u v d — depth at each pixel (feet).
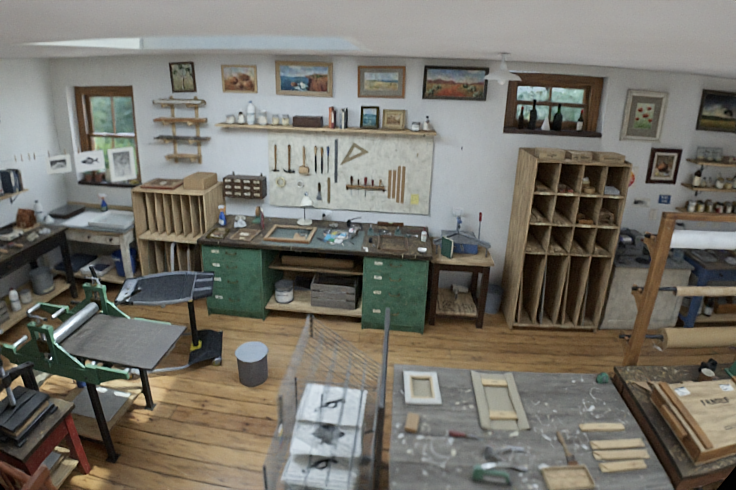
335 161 14.709
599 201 12.393
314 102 14.387
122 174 14.846
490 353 12.551
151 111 15.093
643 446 6.057
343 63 13.947
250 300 13.789
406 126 14.272
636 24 3.159
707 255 12.539
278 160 14.944
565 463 5.917
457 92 13.716
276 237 13.371
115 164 14.597
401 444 6.383
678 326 13.625
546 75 13.749
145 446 8.714
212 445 8.949
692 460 5.268
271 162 14.991
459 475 5.804
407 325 13.418
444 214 14.942
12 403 6.552
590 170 13.130
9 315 12.006
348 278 15.845
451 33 5.000
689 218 6.961
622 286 13.094
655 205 14.042
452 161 14.416
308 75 14.061
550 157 12.348
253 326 13.624
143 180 15.850
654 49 5.264
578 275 13.537
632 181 13.906
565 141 13.829
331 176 14.891
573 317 13.636
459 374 8.035
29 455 6.081
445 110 13.997
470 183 14.551
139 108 15.108
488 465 5.590
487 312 14.722
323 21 4.196
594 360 12.091
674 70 11.244
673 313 13.136
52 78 15.175
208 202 14.199
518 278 13.229
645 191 13.956
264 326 13.650
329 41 9.856
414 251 12.906
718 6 2.072
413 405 7.226
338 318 14.250
